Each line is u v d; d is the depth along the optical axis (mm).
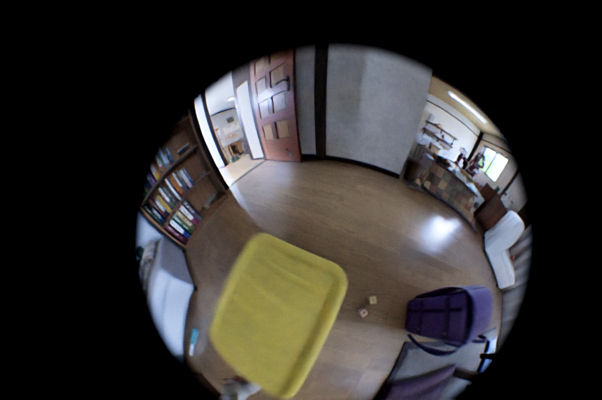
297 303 191
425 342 267
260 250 243
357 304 401
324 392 165
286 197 710
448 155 1547
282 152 990
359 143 819
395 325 345
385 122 536
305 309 186
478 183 884
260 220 600
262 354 119
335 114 603
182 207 287
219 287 365
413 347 266
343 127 713
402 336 313
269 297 188
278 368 106
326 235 561
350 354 287
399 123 487
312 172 910
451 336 108
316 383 196
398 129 541
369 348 298
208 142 780
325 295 203
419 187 895
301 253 242
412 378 156
